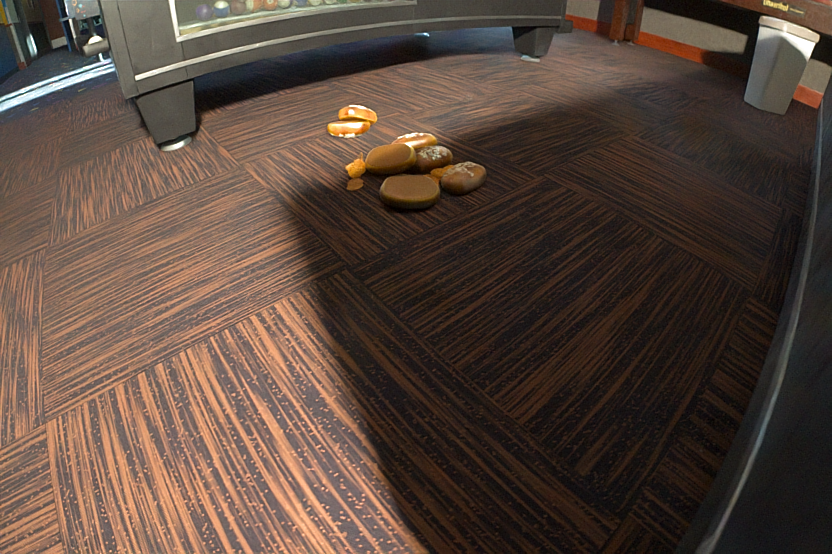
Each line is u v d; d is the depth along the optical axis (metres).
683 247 0.834
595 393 0.556
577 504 0.432
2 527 0.340
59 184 1.120
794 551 0.085
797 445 0.135
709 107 1.849
